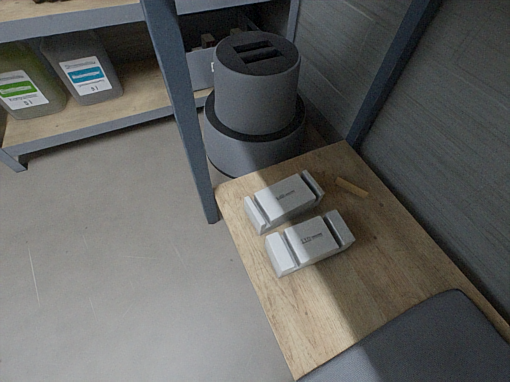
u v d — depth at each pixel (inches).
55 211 33.45
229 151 33.15
